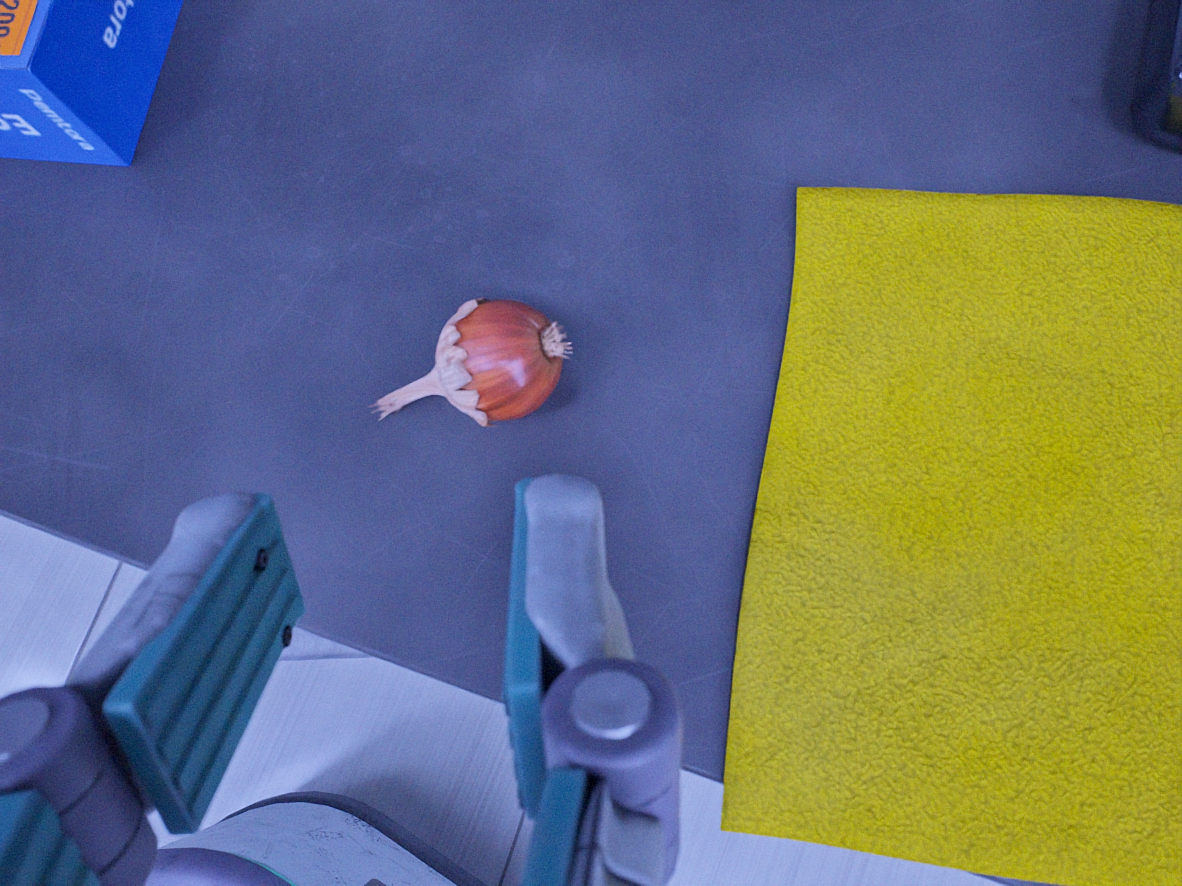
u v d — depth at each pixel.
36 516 0.198
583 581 0.102
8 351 0.210
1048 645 0.174
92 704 0.090
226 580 0.108
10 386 0.207
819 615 0.177
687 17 0.224
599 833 0.071
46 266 0.216
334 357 0.204
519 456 0.194
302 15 0.232
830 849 0.662
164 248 0.215
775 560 0.180
